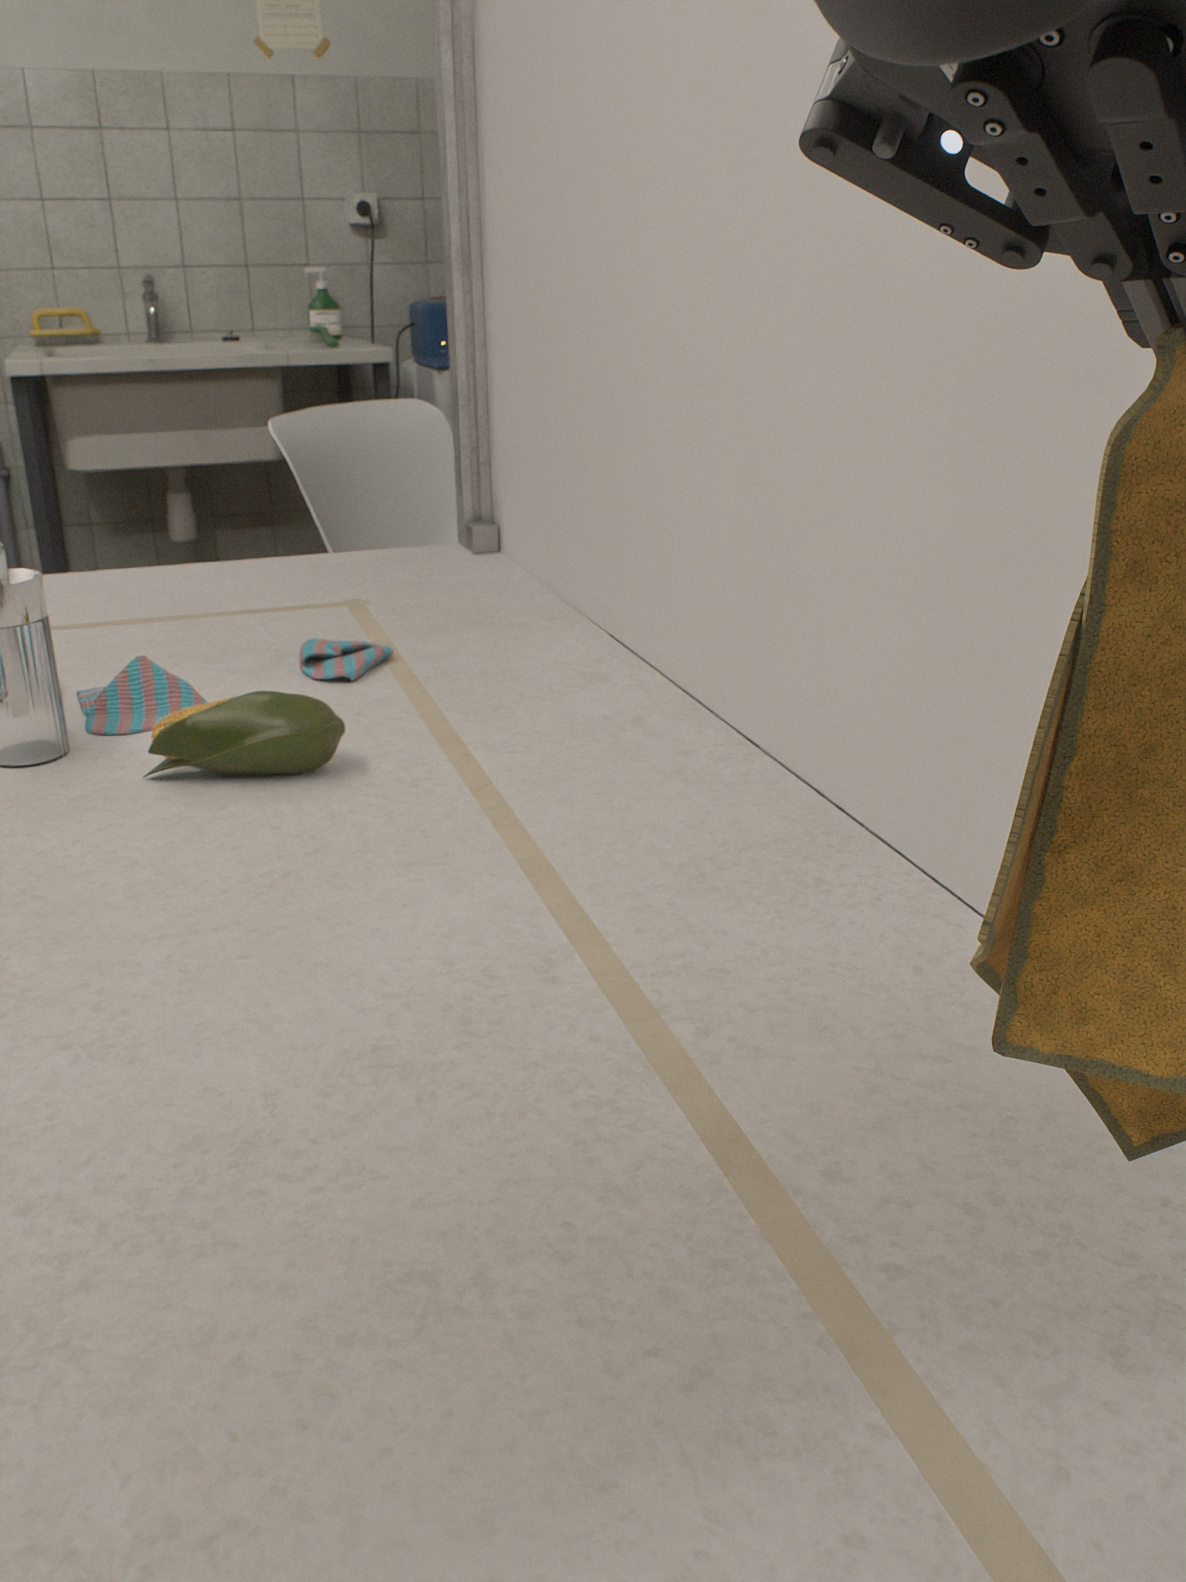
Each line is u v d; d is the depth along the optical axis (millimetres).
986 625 754
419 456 2705
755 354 988
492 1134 603
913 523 812
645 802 966
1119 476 323
